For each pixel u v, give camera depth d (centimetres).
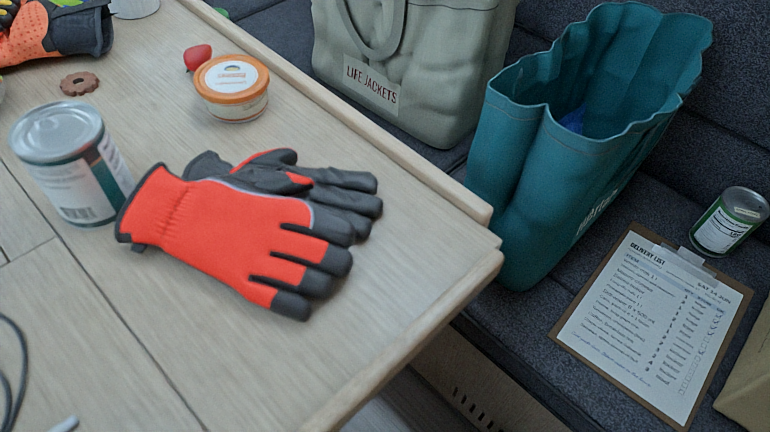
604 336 79.5
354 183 59.8
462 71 89.1
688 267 87.9
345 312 51.5
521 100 83.0
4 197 58.5
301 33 126.1
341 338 49.8
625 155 65.4
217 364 47.6
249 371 47.3
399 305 52.3
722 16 82.0
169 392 45.8
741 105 86.7
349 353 48.9
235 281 50.3
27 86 70.6
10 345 47.8
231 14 132.4
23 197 58.6
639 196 98.5
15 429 43.3
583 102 100.7
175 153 64.1
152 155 63.7
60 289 51.6
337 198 58.0
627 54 89.6
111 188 53.7
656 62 86.7
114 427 43.7
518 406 91.3
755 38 80.5
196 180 58.3
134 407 44.8
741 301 84.7
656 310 82.8
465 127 102.3
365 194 58.8
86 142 48.6
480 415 109.0
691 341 79.7
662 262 88.7
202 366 47.4
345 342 49.5
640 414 72.7
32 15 70.6
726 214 83.4
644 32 84.8
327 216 52.9
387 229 58.3
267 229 51.8
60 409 44.4
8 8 70.8
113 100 69.7
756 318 84.1
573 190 63.9
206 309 51.0
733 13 80.7
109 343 48.3
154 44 78.1
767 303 84.4
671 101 68.4
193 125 67.4
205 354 48.1
